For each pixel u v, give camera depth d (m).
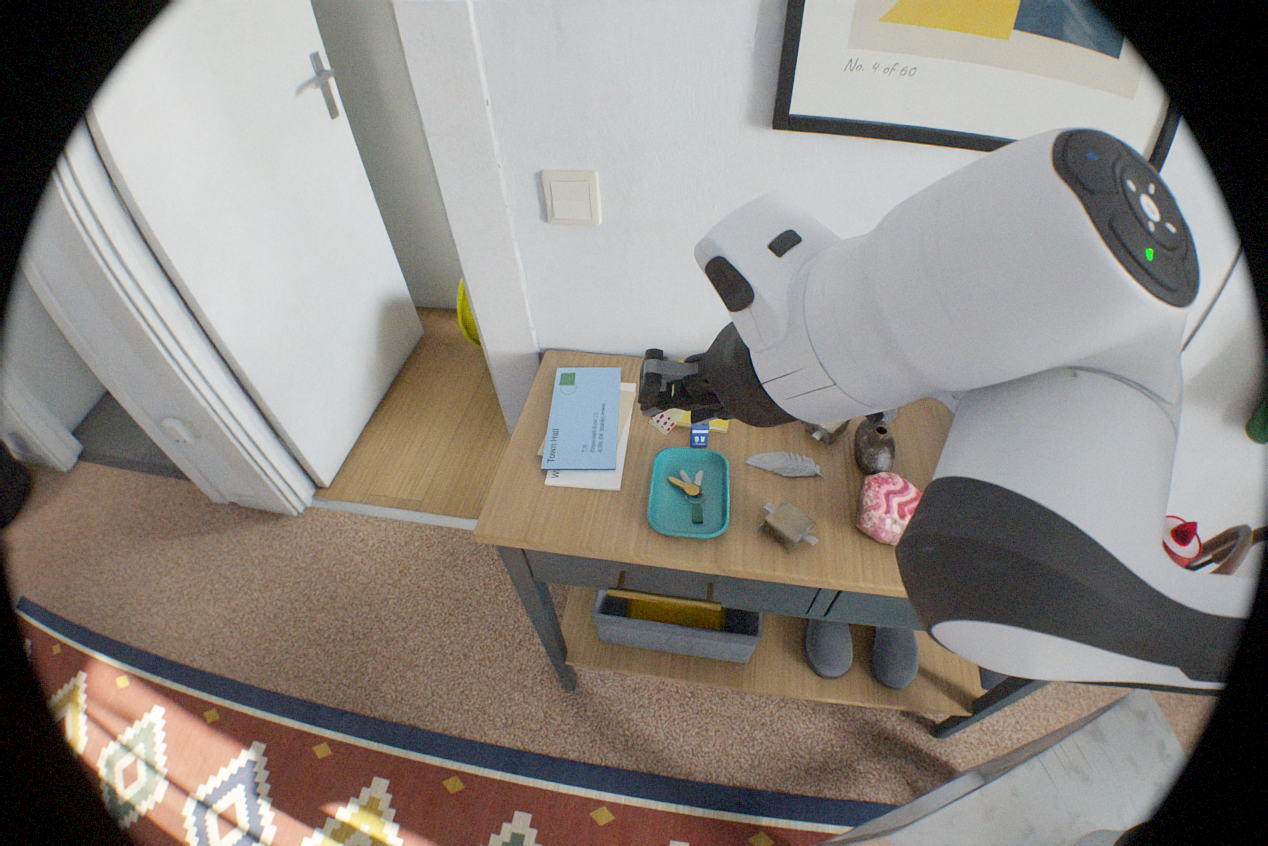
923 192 0.206
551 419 0.870
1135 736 0.660
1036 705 1.286
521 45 0.636
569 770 1.249
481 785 1.230
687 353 0.973
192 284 1.196
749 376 0.312
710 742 1.285
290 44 1.345
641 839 1.152
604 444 0.833
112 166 0.946
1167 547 0.600
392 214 2.104
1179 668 0.161
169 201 1.094
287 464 1.660
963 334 0.193
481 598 1.543
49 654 1.399
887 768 1.224
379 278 1.956
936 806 1.046
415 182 1.984
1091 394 0.200
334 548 1.659
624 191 0.766
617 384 0.917
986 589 0.188
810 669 1.178
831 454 0.822
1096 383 0.201
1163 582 0.165
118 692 1.347
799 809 1.176
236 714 1.328
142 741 1.264
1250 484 0.953
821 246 0.285
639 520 0.758
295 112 1.423
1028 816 0.617
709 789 1.214
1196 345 0.762
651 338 0.960
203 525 1.722
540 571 0.849
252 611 1.525
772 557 0.715
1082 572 0.170
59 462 1.858
